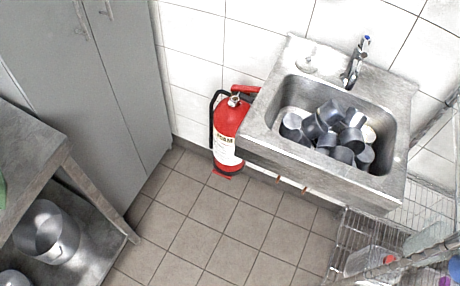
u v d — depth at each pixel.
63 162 0.627
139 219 1.389
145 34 0.914
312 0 0.650
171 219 1.398
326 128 0.707
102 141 0.940
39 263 1.046
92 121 0.847
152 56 1.016
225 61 0.959
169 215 1.409
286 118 0.743
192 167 1.558
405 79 0.683
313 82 0.735
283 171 0.660
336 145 0.695
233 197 1.477
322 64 0.758
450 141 0.758
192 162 1.575
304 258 1.318
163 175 1.525
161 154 1.467
